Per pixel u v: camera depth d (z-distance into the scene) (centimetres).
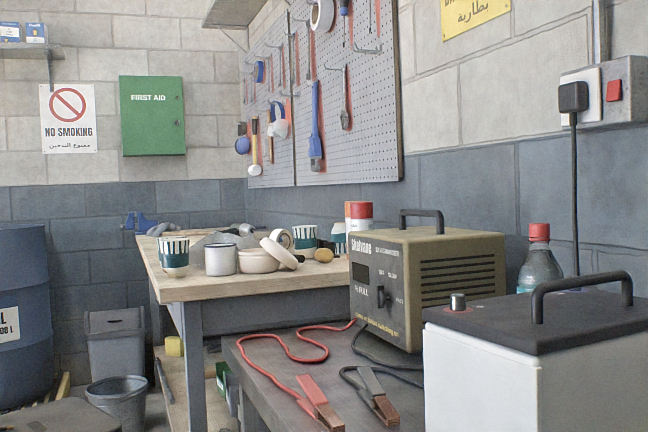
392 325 109.1
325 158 213.7
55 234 330.8
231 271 150.2
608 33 91.6
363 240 120.0
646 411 58.7
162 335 353.1
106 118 338.2
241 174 366.6
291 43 246.2
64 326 333.9
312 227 178.6
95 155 336.8
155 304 327.8
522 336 53.1
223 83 360.9
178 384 260.9
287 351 110.6
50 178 328.9
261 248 160.5
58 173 330.3
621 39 89.3
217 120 360.4
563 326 56.0
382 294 108.3
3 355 270.1
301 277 145.7
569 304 65.5
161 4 346.6
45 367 290.0
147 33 344.4
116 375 305.9
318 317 158.6
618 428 56.9
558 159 104.0
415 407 81.9
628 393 57.4
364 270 120.1
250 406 124.5
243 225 267.8
